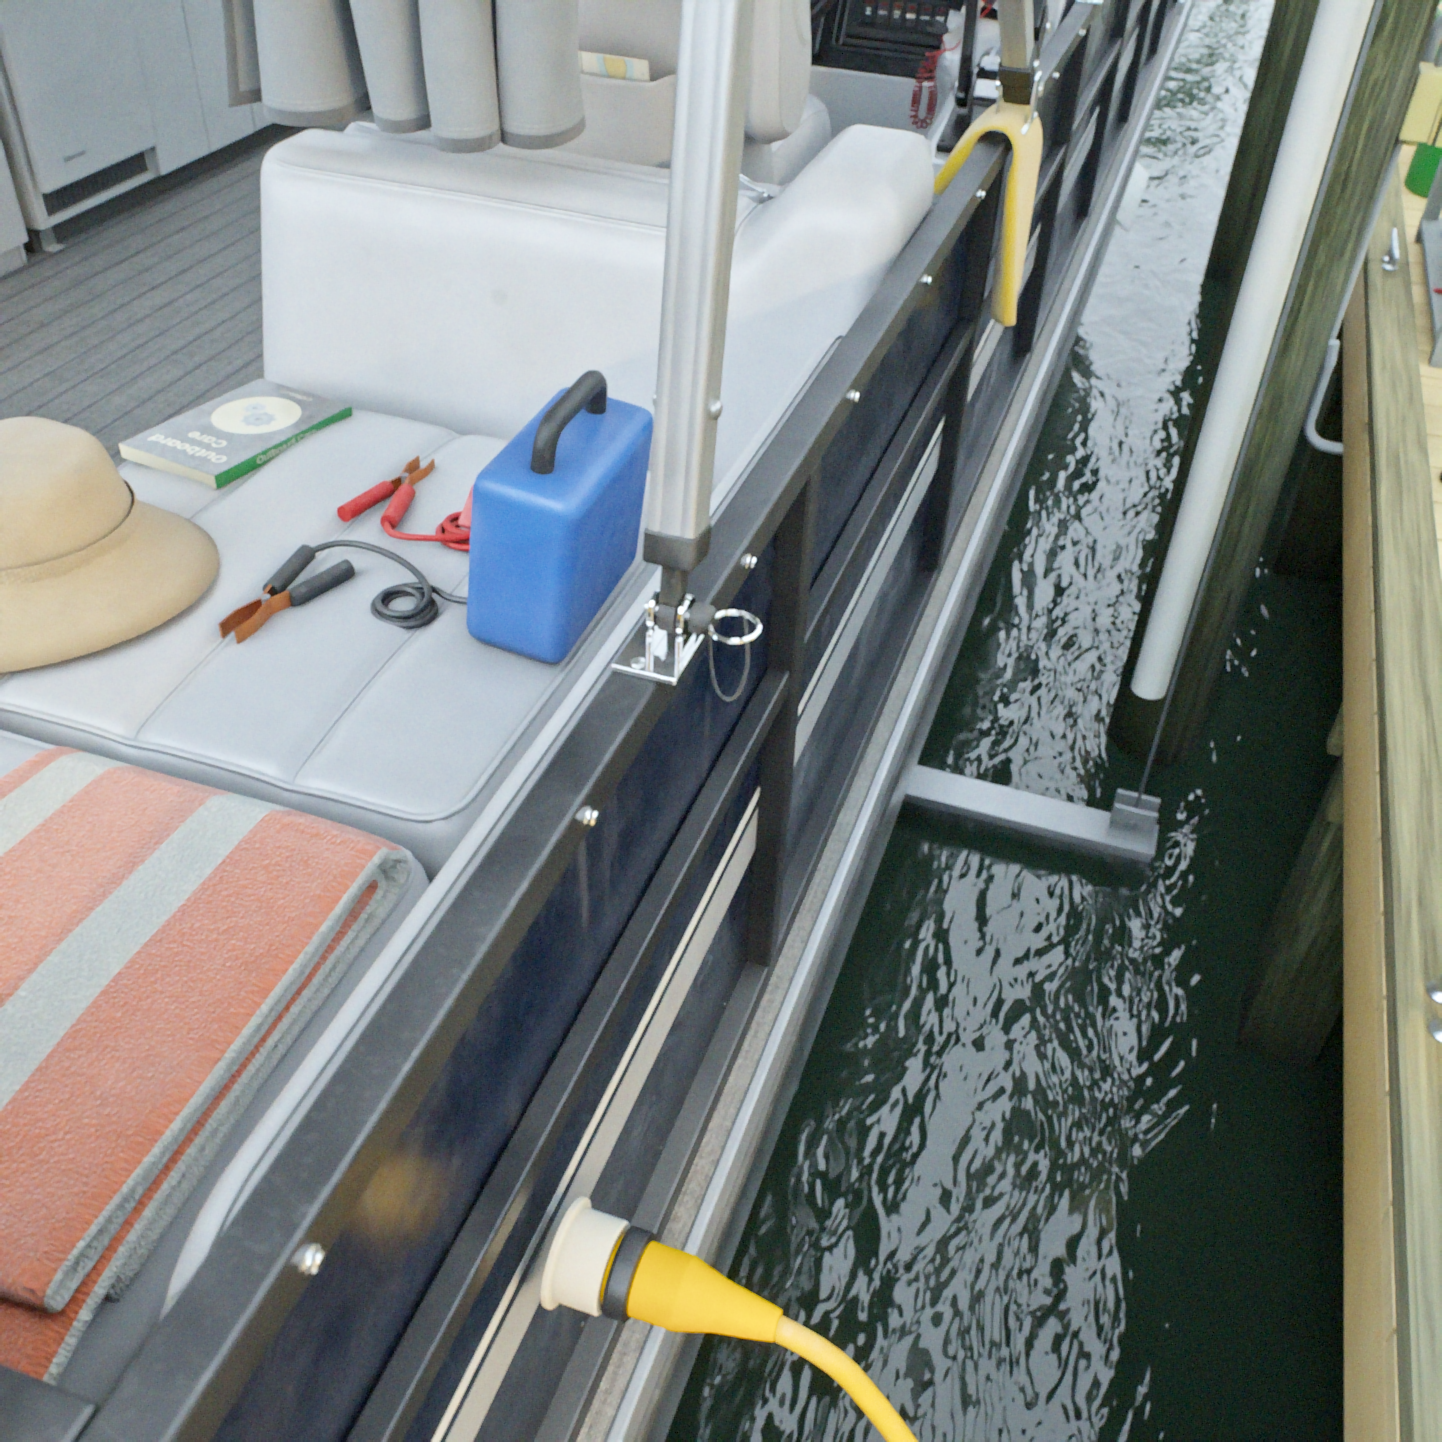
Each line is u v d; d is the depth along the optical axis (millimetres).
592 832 871
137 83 3093
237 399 1556
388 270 1564
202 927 880
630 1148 1175
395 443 1507
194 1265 580
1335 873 2360
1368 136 2420
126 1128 772
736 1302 907
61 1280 717
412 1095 627
